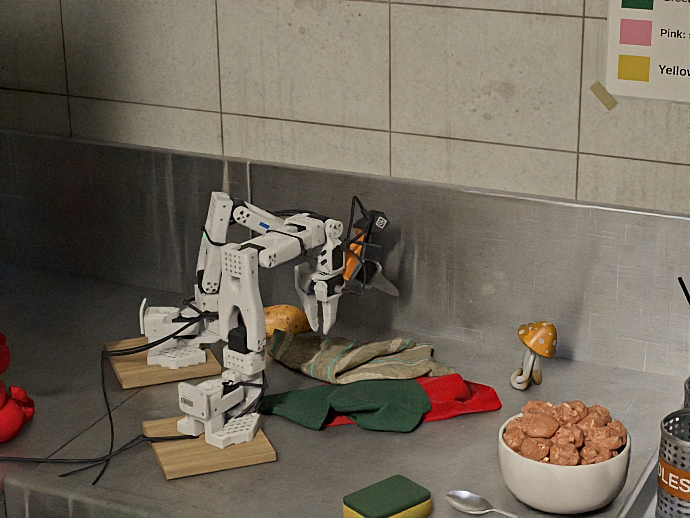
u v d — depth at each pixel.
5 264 2.694
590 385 2.188
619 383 2.193
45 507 1.900
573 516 1.840
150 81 2.465
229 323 2.032
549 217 2.212
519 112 2.204
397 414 2.068
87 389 2.200
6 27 2.554
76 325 2.426
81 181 2.564
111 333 2.394
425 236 2.312
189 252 2.516
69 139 2.548
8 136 2.600
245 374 2.037
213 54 2.396
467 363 2.266
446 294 2.331
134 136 2.515
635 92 2.115
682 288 1.975
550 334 2.149
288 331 2.348
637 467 1.954
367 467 1.965
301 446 2.023
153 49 2.441
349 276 2.132
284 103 2.369
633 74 2.108
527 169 2.228
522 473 1.813
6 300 2.532
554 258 2.231
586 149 2.178
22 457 2.005
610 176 2.176
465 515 1.846
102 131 2.540
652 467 1.915
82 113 2.546
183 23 2.401
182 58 2.423
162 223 2.520
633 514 1.816
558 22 2.133
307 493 1.903
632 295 2.197
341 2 2.268
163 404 2.149
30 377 2.242
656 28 2.072
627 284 2.195
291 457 1.994
